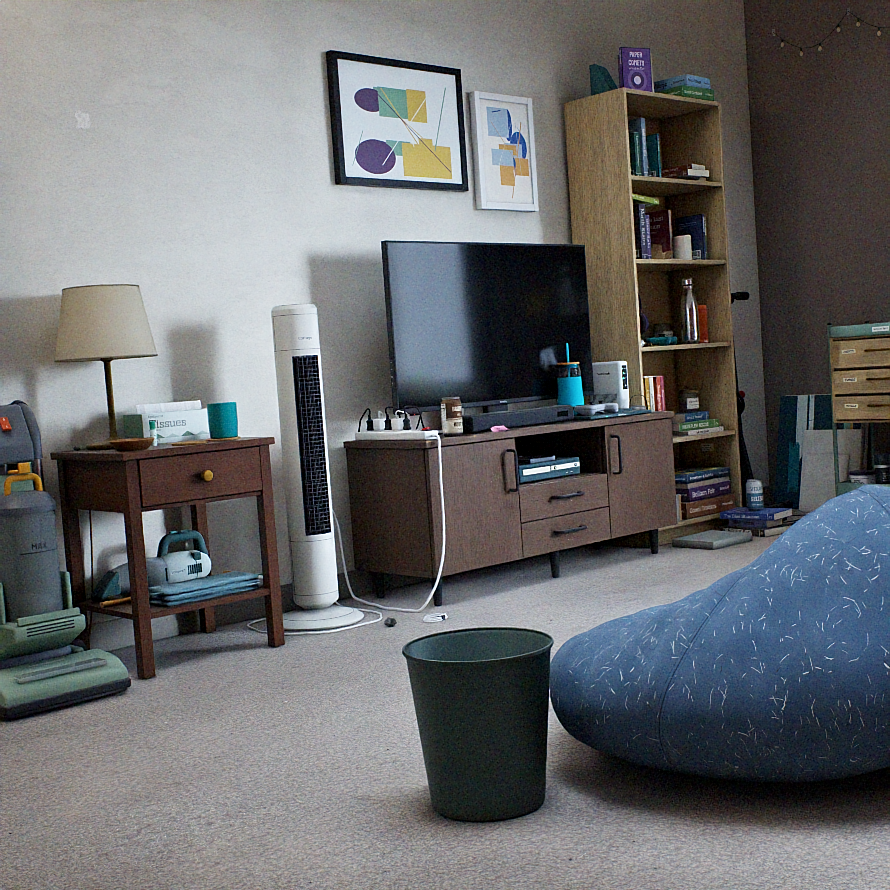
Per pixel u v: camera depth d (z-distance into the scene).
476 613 3.751
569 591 4.001
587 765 2.284
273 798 2.223
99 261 3.574
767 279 5.754
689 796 2.089
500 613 3.726
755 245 5.774
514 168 4.675
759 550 4.541
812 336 5.613
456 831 2.004
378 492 3.983
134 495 3.175
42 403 3.459
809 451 5.540
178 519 3.745
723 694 1.939
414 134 4.343
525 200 4.715
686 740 1.976
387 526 3.966
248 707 2.855
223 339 3.851
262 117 3.947
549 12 4.839
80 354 3.294
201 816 2.157
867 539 2.030
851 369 5.190
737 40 5.678
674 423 5.014
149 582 3.515
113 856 2.000
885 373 4.927
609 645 2.137
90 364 3.555
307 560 3.722
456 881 1.810
